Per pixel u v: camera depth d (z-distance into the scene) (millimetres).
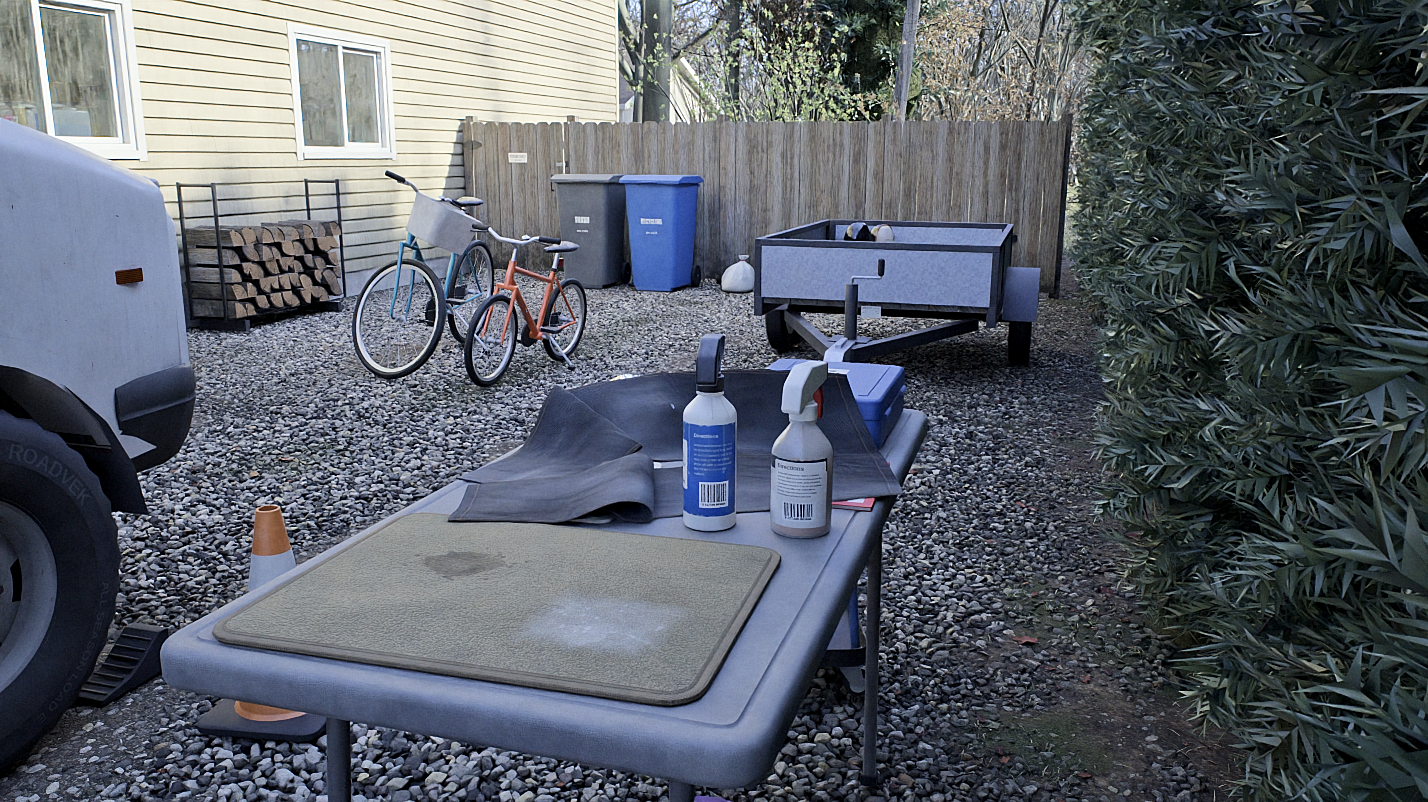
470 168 10577
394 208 9578
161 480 3991
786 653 1000
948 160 9226
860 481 1499
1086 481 4049
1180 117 2435
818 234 6973
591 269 9662
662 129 9918
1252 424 1602
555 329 5786
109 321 2282
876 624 1962
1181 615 2553
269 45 7921
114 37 6677
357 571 1166
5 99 11234
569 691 920
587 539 1267
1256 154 2235
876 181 9441
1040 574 3139
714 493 1308
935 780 2110
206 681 989
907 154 9317
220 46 7465
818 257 5451
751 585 1135
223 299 7082
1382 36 1274
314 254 8010
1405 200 1215
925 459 4348
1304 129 1432
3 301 2005
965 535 3451
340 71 8756
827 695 2427
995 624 2788
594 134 10124
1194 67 2509
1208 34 2267
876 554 1919
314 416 4953
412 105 9761
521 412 5092
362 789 2067
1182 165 2994
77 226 2179
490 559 1203
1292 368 1642
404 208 9726
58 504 2122
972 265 5234
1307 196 1413
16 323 2036
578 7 12945
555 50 12417
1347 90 1367
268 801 2032
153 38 6910
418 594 1106
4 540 2091
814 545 1278
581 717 885
